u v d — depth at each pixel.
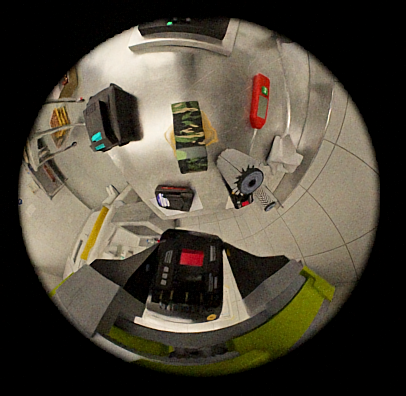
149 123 0.089
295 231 0.174
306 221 0.127
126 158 0.124
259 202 0.221
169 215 0.321
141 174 0.164
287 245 0.203
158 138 0.115
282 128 0.092
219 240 0.072
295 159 0.088
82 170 0.487
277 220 0.295
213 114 0.094
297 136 0.092
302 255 0.104
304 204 0.141
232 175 0.104
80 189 0.692
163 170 0.169
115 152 0.104
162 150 0.134
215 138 0.129
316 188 0.087
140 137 0.103
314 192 0.097
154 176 0.176
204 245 0.066
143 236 0.593
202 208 0.307
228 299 0.235
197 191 0.235
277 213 0.296
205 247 0.065
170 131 0.110
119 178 0.928
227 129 0.116
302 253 0.108
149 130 0.099
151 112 0.075
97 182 0.811
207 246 0.066
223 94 0.064
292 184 0.182
